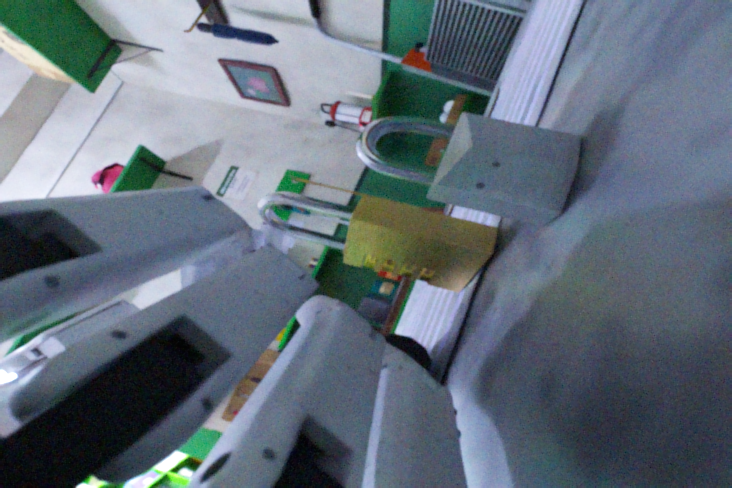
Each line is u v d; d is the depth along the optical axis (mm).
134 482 3080
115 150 2051
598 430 51
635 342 51
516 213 101
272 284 65
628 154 75
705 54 64
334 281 1798
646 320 51
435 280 166
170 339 53
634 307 54
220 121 2057
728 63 57
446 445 62
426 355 150
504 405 82
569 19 191
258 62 1598
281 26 1335
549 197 95
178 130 2059
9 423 283
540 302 86
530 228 116
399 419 62
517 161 98
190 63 1759
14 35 1394
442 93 1468
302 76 1614
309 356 57
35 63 1631
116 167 1838
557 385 65
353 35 1282
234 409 1667
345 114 1612
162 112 2095
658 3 94
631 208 66
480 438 87
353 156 1957
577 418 56
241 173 1967
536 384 72
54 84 2093
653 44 86
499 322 108
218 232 67
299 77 1628
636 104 81
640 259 57
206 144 2026
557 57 180
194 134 2047
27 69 1976
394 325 1346
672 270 50
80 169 2034
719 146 51
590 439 52
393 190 1896
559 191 95
